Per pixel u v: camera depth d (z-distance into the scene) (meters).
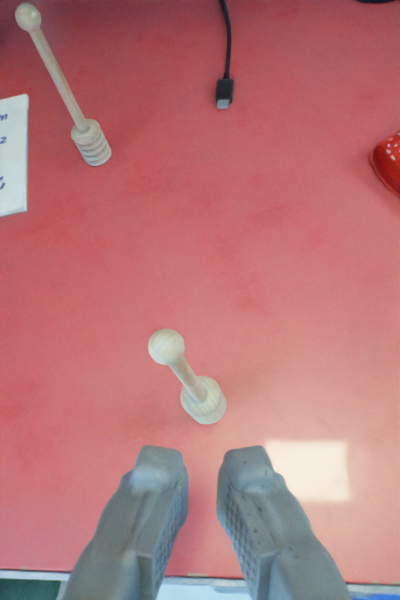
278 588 0.133
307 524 0.146
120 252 0.304
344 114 0.318
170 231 0.305
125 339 0.280
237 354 0.265
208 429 0.252
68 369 0.278
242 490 0.155
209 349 0.269
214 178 0.315
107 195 0.324
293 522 0.146
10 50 0.402
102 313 0.289
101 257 0.305
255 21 0.367
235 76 0.348
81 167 0.338
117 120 0.350
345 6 0.358
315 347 0.260
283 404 0.251
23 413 0.272
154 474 0.155
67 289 0.300
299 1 0.368
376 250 0.276
